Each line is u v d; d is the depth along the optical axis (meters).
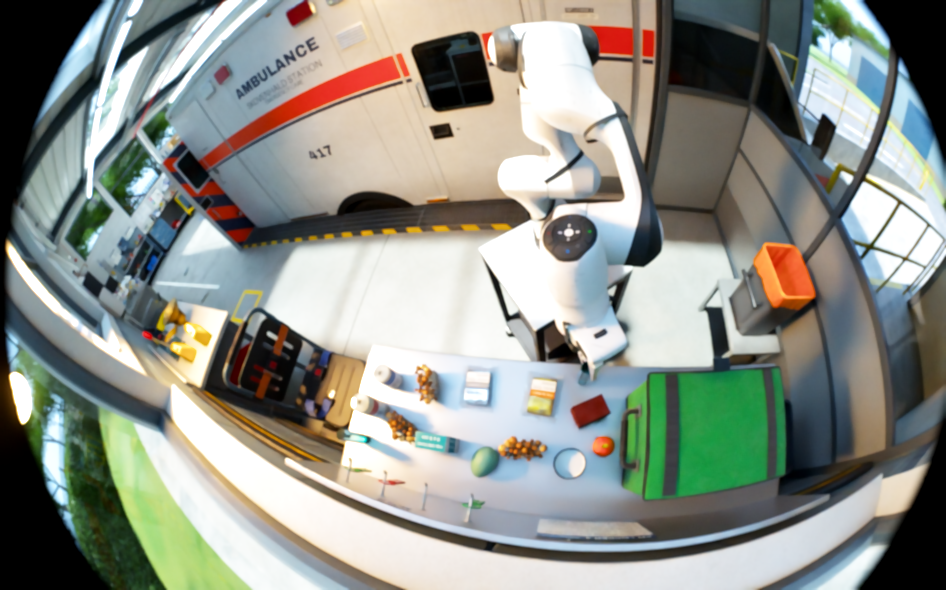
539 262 0.947
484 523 0.431
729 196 1.526
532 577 0.296
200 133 1.772
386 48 1.303
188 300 2.949
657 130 1.418
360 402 0.673
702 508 0.435
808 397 0.694
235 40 1.046
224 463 0.473
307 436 1.284
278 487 0.431
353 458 0.686
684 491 0.349
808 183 0.708
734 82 1.706
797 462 0.633
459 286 1.966
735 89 1.633
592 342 0.401
